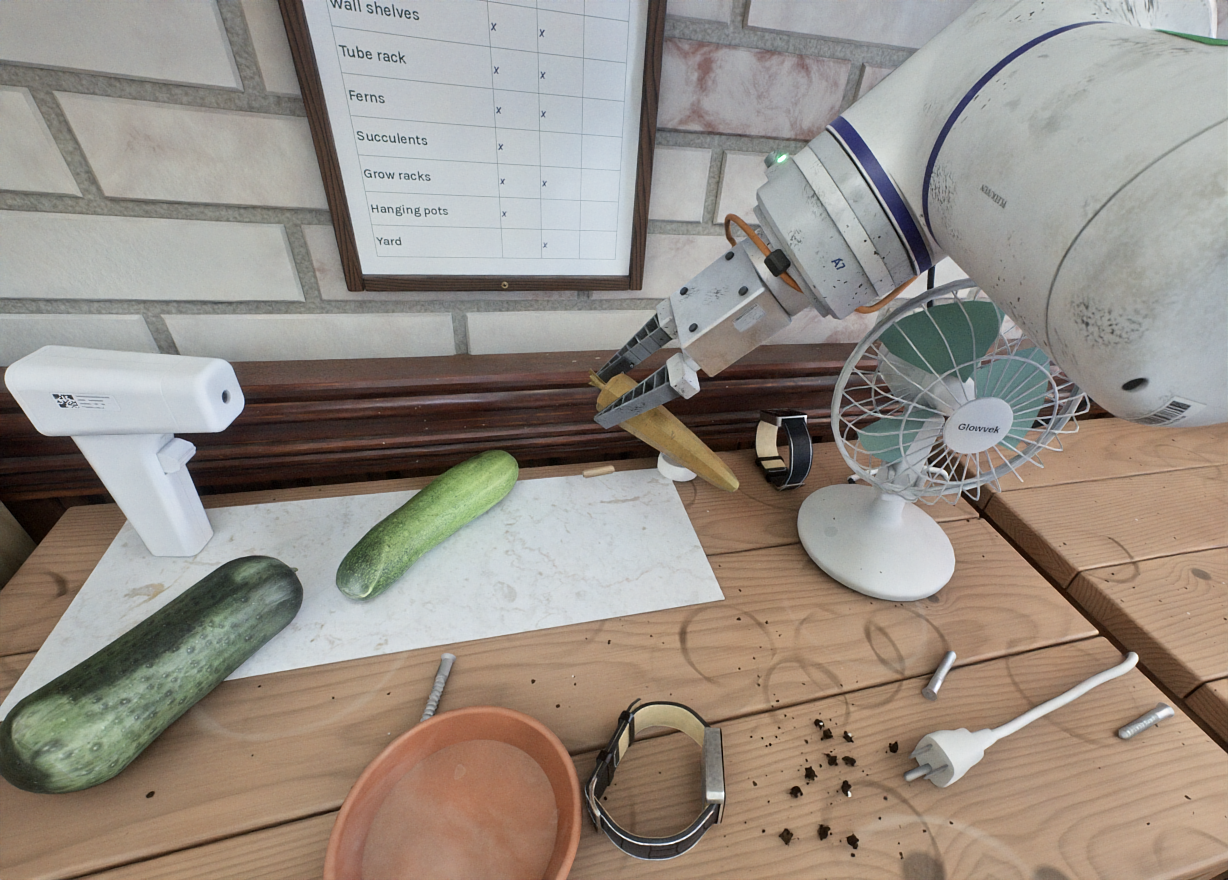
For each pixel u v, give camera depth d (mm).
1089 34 219
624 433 585
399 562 410
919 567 471
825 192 300
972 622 458
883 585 459
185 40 346
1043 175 195
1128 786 366
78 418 343
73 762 279
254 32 352
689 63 421
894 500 475
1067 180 186
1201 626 482
